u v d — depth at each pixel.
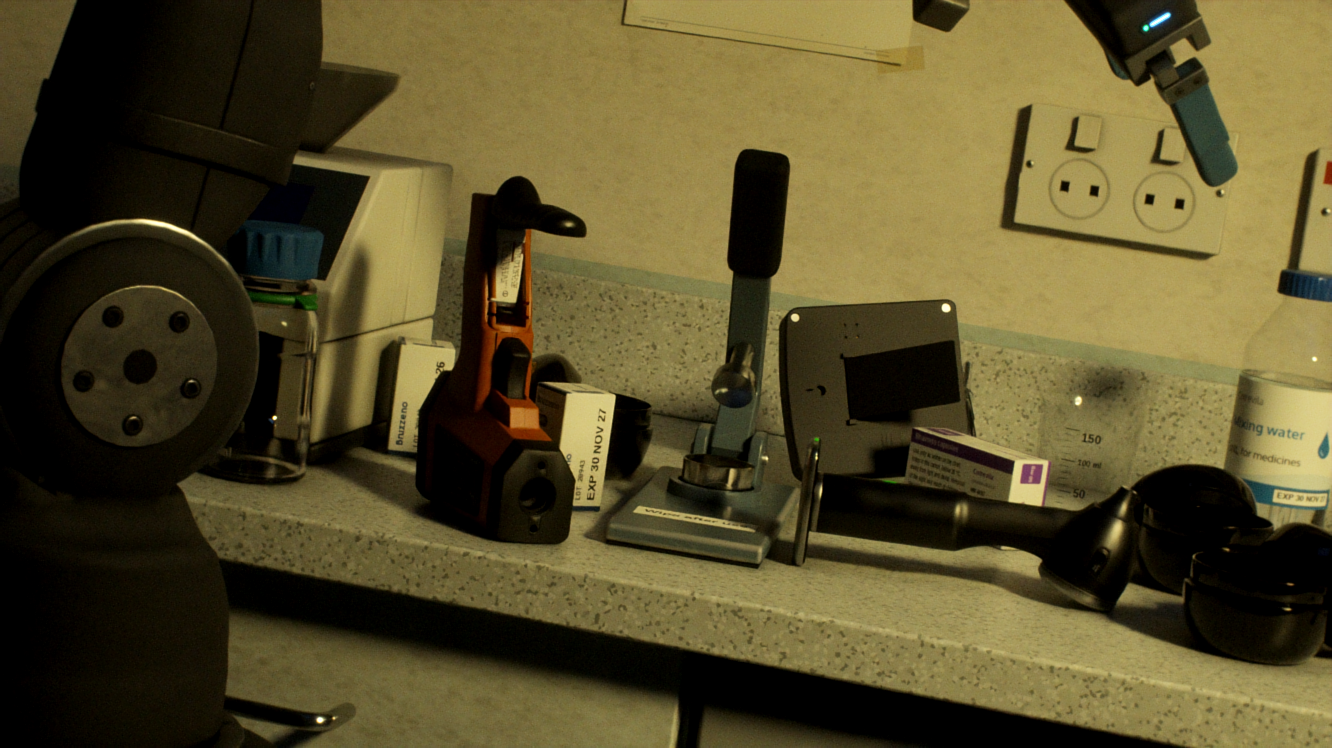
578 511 1.681
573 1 2.114
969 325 2.069
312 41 1.237
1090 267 2.045
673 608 1.504
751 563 1.587
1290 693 1.463
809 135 2.083
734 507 1.693
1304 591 1.511
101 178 1.204
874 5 2.061
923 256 2.072
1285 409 1.810
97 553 1.199
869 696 1.568
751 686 1.549
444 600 1.534
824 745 1.523
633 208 2.119
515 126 2.134
